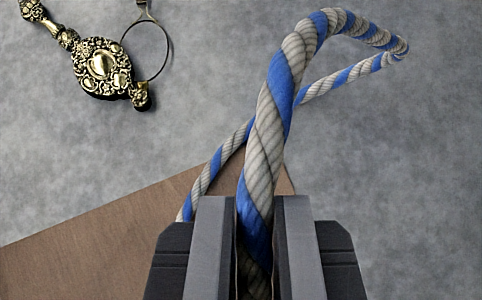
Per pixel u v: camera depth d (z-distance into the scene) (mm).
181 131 323
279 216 108
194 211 306
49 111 337
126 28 342
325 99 315
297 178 308
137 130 326
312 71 320
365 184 302
